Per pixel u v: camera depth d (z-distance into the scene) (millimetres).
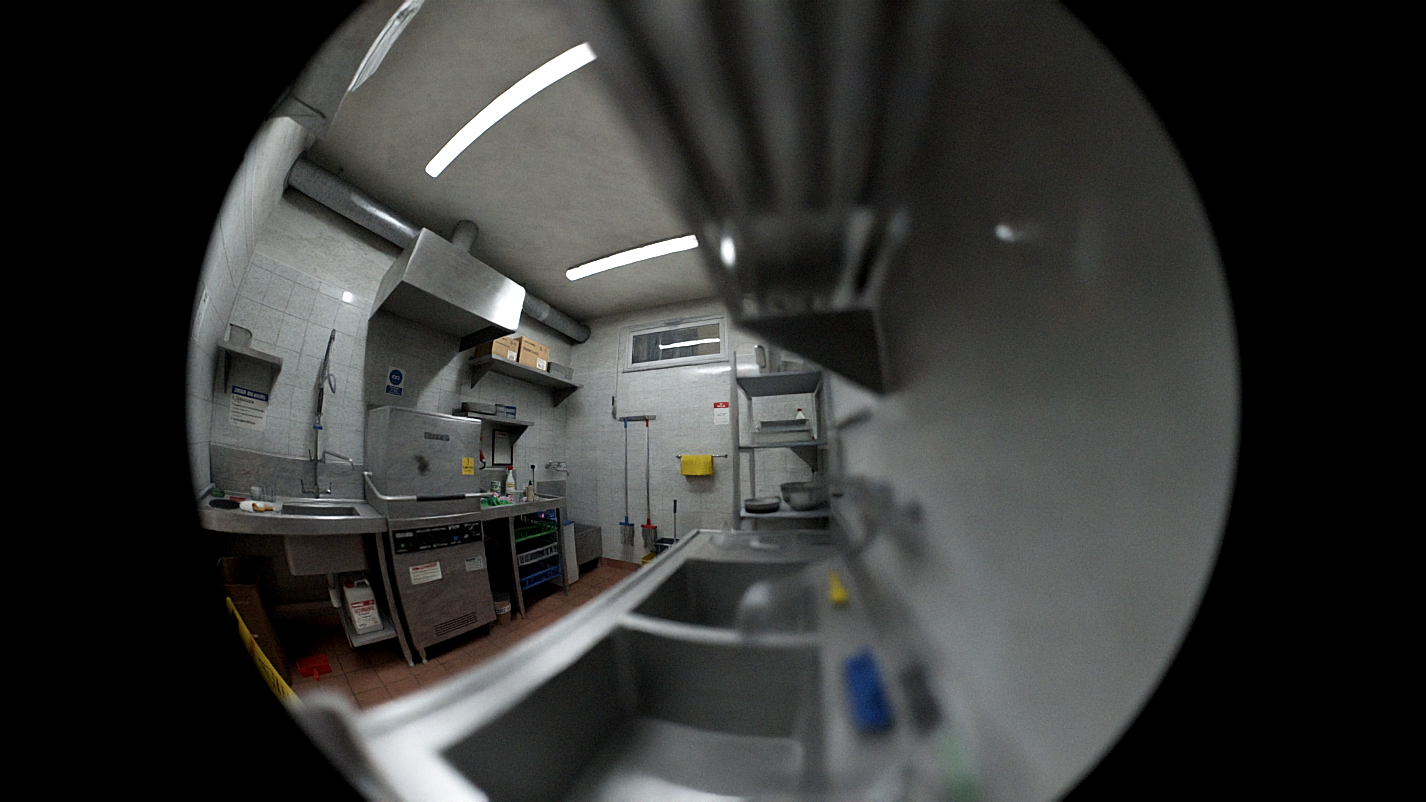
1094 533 72
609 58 135
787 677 431
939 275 288
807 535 1223
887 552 531
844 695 282
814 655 424
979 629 173
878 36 105
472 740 132
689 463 2723
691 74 163
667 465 2879
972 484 247
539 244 1963
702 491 2748
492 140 952
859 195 326
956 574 251
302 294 529
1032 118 62
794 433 1440
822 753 202
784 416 2671
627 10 97
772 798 216
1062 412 118
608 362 3265
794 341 617
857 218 571
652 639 516
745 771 298
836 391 1225
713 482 2736
